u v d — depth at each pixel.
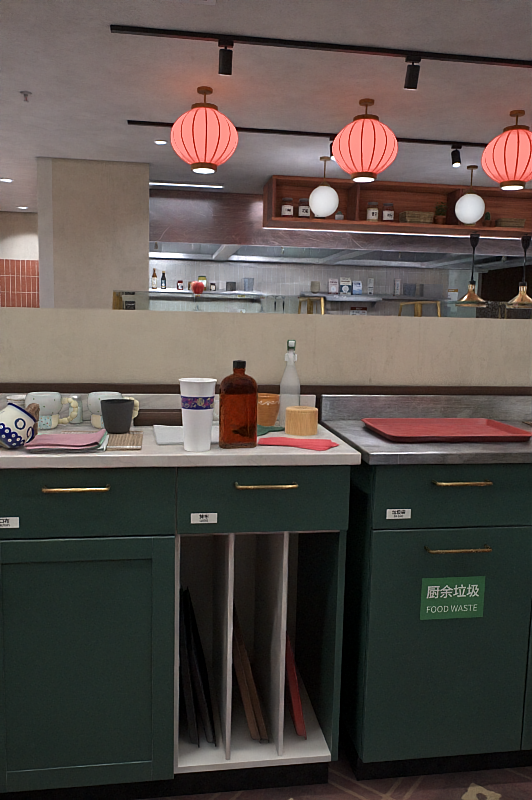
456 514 1.685
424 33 3.006
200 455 1.558
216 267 9.190
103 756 1.629
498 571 1.723
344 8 2.781
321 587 1.852
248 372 2.087
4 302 8.839
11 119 4.509
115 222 5.740
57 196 5.644
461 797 1.765
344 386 2.124
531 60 3.287
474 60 3.250
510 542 1.718
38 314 1.972
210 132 3.664
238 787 1.768
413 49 3.186
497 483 1.691
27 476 1.516
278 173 6.017
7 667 1.565
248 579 2.159
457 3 2.714
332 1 2.722
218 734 1.815
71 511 1.541
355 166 3.909
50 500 1.530
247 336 2.072
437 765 1.849
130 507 1.560
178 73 3.576
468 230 6.519
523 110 4.058
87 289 5.776
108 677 1.605
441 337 2.165
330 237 7.234
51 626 1.568
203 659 2.129
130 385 2.024
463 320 2.169
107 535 1.560
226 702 1.691
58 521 1.539
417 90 3.755
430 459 1.644
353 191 6.309
